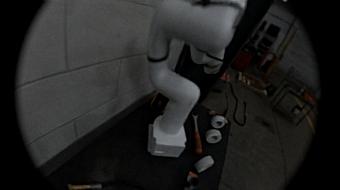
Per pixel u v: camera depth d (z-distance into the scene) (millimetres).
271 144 2318
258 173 1706
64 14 268
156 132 473
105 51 432
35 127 334
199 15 236
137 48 566
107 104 592
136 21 476
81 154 400
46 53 278
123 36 464
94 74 443
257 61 9146
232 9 233
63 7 257
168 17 256
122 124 547
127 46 509
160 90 416
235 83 4310
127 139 500
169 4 253
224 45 250
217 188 443
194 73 1120
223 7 232
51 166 457
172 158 493
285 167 1920
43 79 301
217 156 560
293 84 8297
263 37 8510
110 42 430
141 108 656
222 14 231
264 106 3602
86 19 321
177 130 472
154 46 321
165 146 450
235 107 3019
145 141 517
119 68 536
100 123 619
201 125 691
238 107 3064
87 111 503
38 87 298
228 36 240
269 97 4352
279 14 7947
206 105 2710
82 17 309
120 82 590
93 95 489
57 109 380
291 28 7708
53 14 247
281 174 1778
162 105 617
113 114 678
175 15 249
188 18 242
